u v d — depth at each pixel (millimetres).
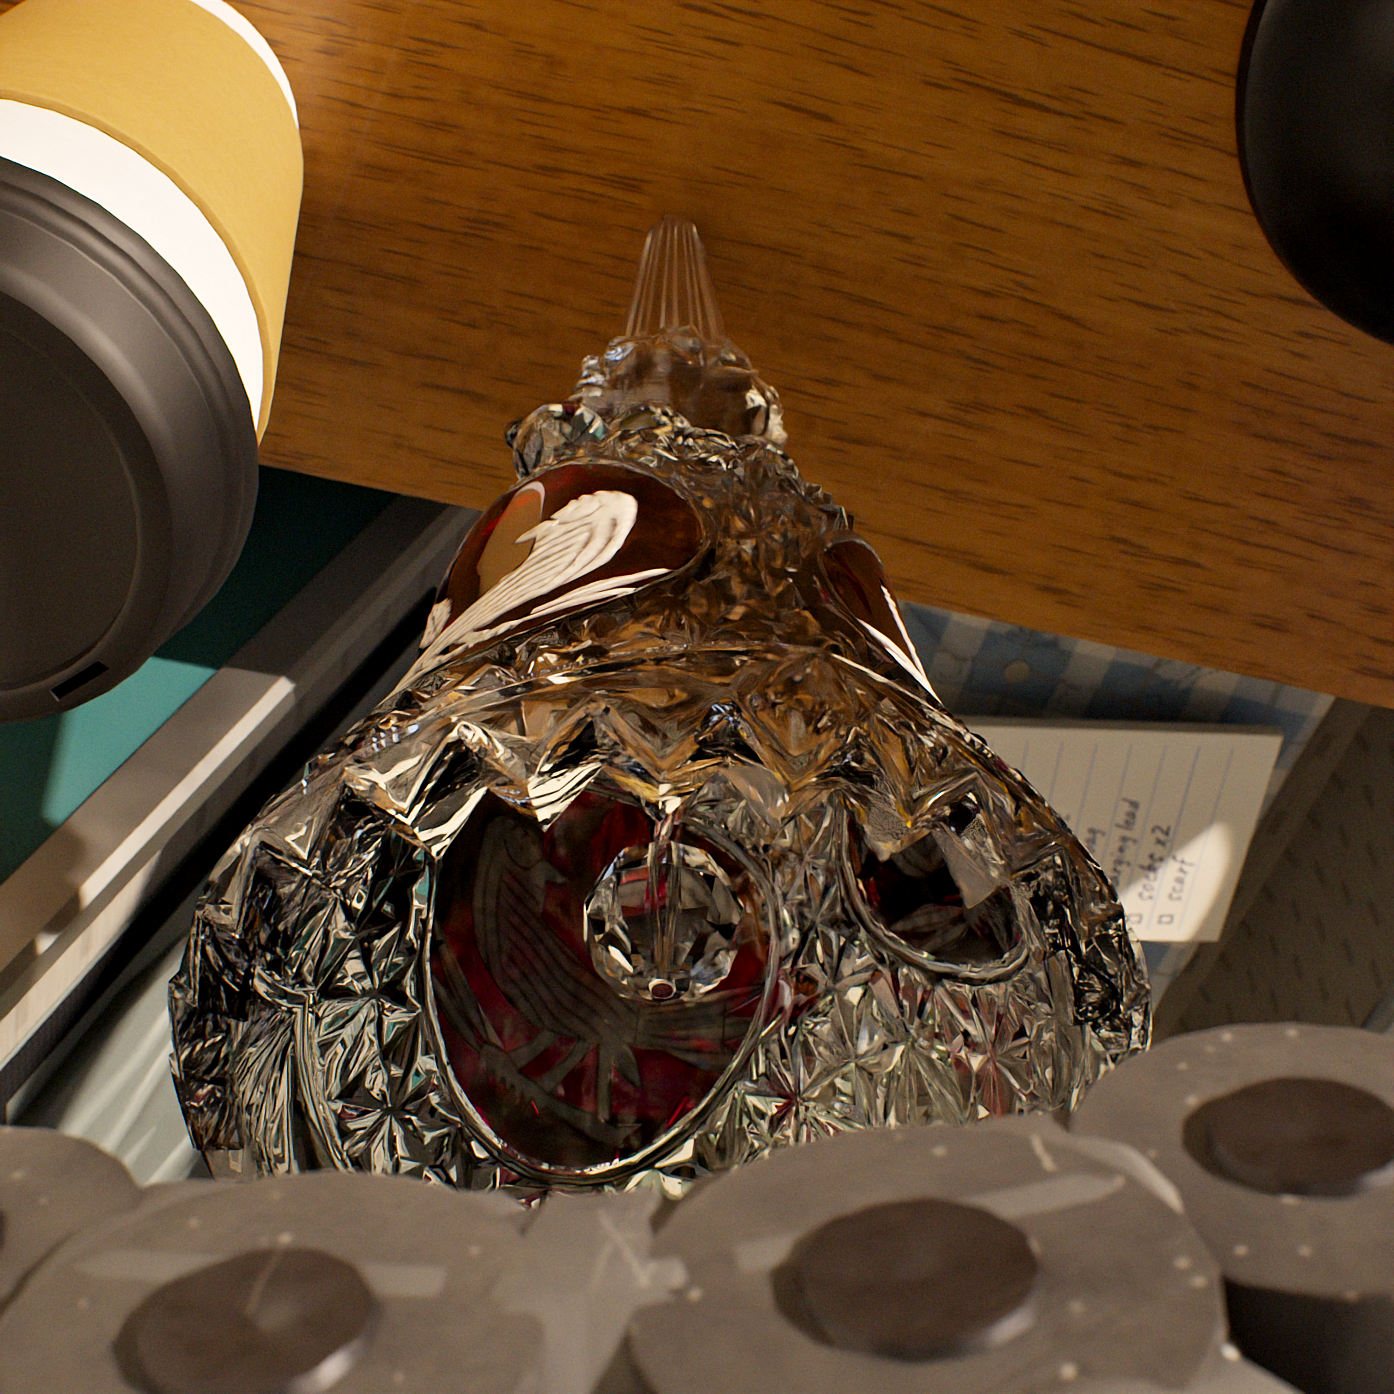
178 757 323
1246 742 639
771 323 286
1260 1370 53
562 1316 52
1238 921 792
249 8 254
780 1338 50
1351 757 727
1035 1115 62
